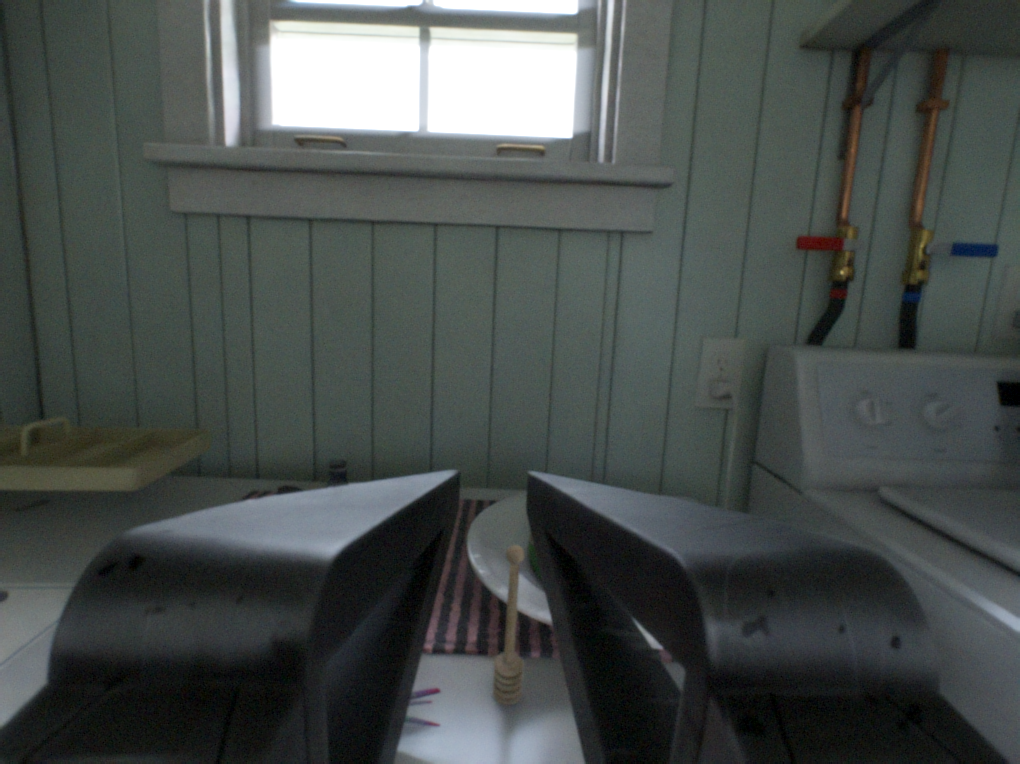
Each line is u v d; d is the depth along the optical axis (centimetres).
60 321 77.5
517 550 32.4
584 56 77.1
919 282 71.8
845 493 62.3
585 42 76.8
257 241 75.7
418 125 79.1
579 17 76.3
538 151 76.9
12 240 73.9
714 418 79.6
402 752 29.6
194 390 79.3
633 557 5.4
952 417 63.1
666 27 69.4
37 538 52.3
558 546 9.5
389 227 75.2
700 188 74.2
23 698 32.3
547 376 78.6
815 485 63.9
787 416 68.3
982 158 73.5
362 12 76.3
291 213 73.6
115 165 74.0
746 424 79.7
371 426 80.1
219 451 80.7
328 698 6.7
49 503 60.6
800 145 73.3
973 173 73.8
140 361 78.4
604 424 79.8
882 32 65.7
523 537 51.3
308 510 5.7
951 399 65.4
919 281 71.8
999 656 38.4
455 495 11.0
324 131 78.9
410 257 75.9
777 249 75.6
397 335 77.7
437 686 34.7
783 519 68.2
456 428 80.0
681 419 79.6
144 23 71.0
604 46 75.5
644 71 70.3
